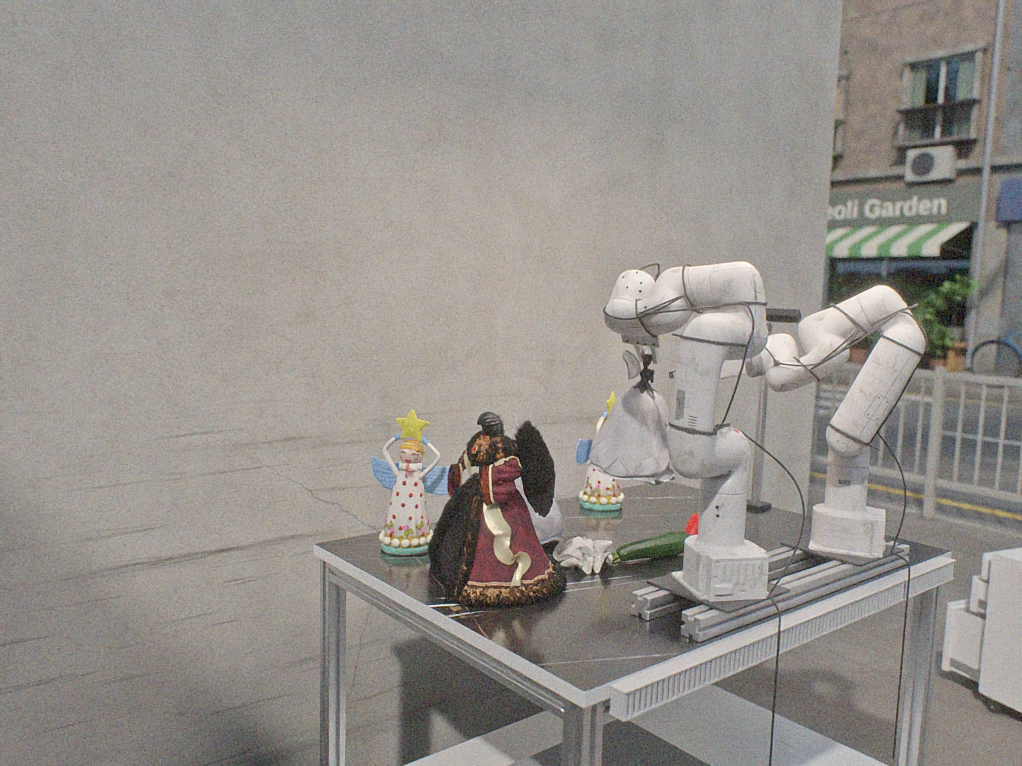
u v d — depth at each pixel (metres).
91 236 1.677
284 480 1.981
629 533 1.981
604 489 2.180
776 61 2.897
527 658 1.294
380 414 2.116
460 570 1.531
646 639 1.377
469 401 2.277
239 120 1.826
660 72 2.571
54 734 1.738
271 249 1.901
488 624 1.421
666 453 1.801
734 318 1.384
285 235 1.917
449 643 1.467
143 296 1.748
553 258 2.398
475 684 2.399
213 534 1.893
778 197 2.987
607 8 2.416
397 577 1.638
